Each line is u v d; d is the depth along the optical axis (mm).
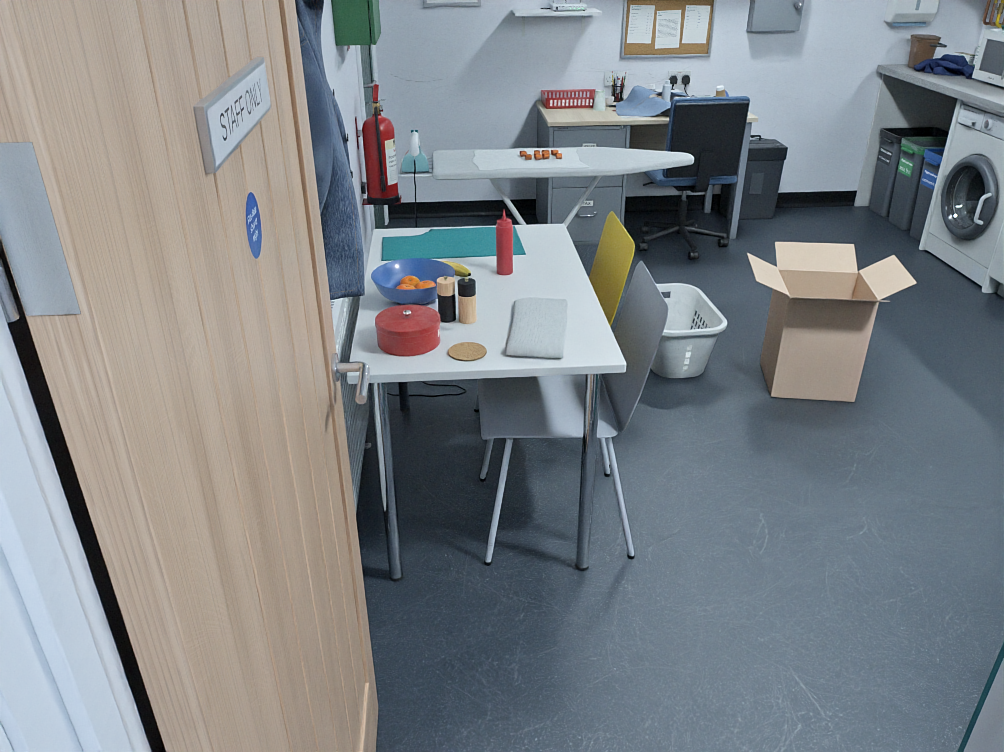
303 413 1196
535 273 2574
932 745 1923
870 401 3299
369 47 4609
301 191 1253
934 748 1916
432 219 5331
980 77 4519
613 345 2136
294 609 1068
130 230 544
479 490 2790
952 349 3696
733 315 4021
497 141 5177
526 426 2302
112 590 878
